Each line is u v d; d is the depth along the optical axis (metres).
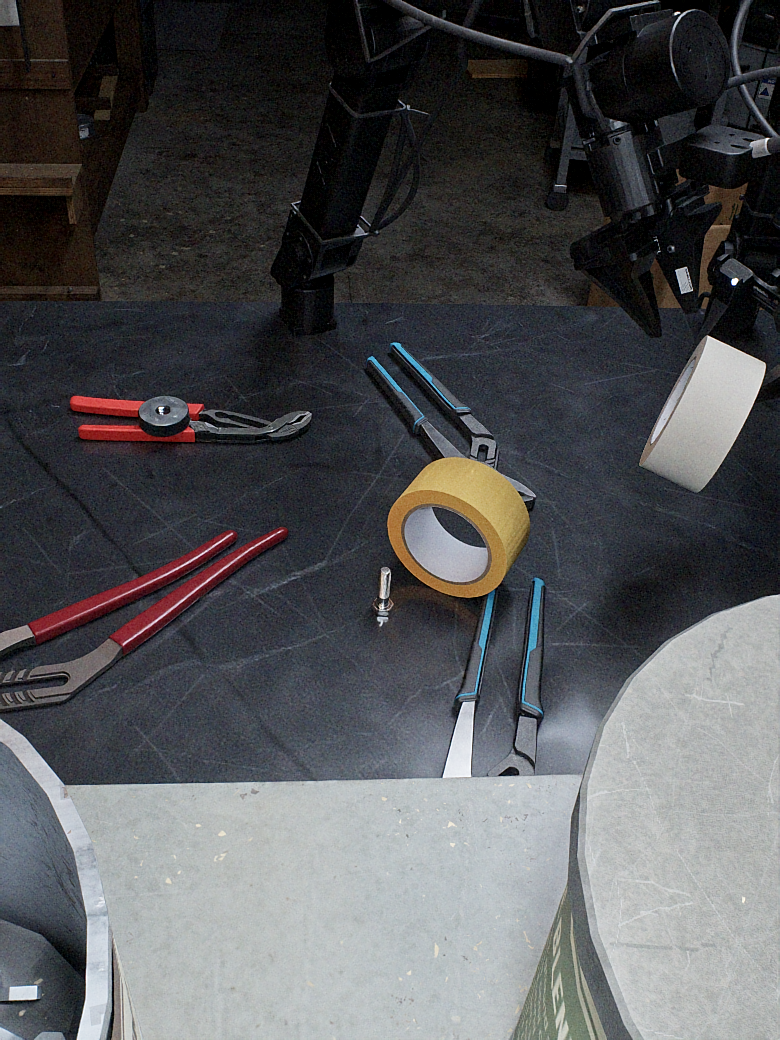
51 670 0.799
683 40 0.663
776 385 0.838
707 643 0.193
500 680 0.827
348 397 1.107
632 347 1.215
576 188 3.486
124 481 0.984
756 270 1.155
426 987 0.280
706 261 2.186
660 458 0.808
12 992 0.209
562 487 1.013
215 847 0.308
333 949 0.286
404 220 3.228
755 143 0.684
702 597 0.909
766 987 0.145
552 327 1.239
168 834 0.310
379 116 0.973
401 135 1.003
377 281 2.927
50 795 0.165
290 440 1.046
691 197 0.807
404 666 0.832
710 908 0.154
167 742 0.765
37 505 0.952
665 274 0.824
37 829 0.188
